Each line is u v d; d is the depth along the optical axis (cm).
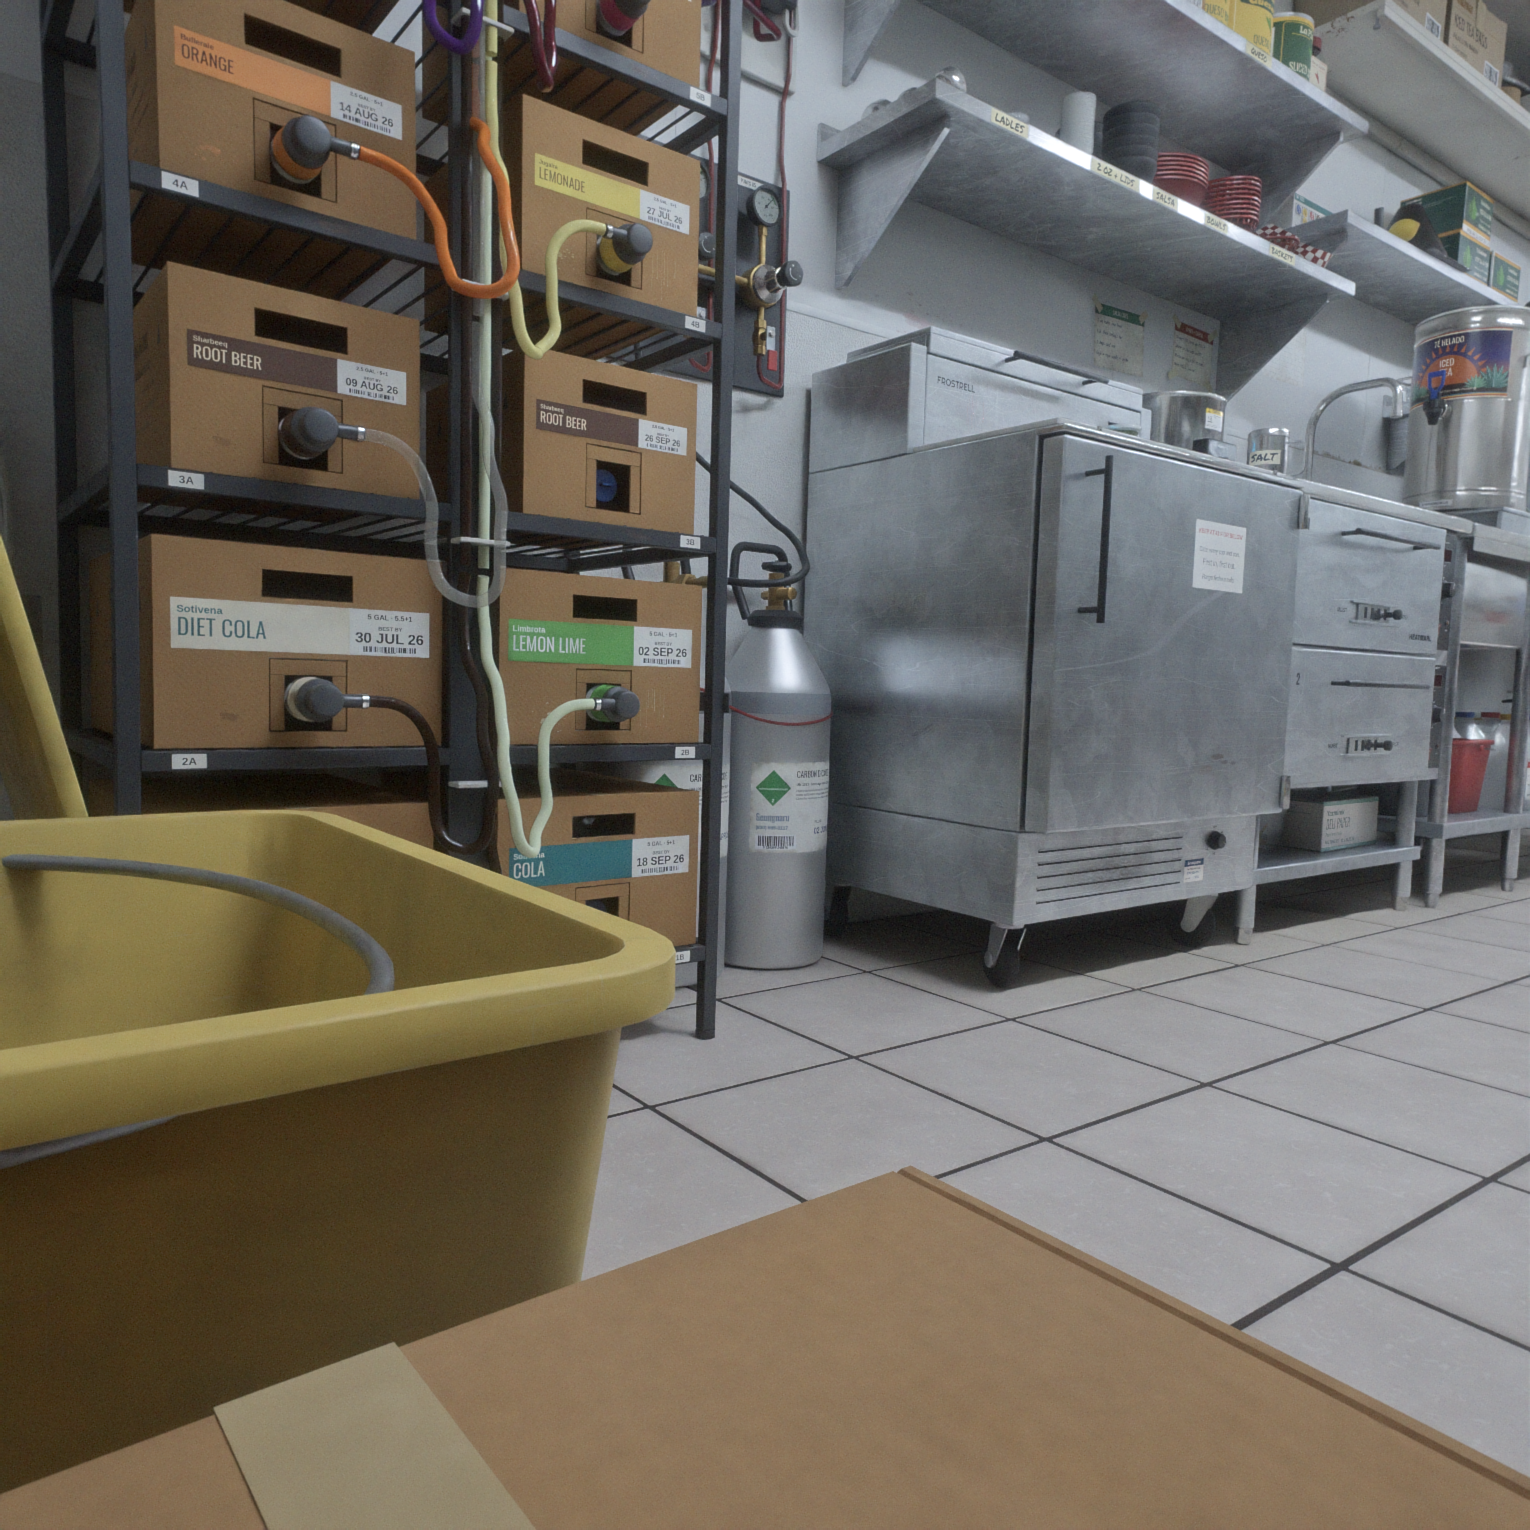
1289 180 274.3
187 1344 25.9
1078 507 165.4
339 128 115.8
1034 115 241.0
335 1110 27.0
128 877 56.6
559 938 36.8
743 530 202.6
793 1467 14.3
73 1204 23.9
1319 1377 16.6
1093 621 169.6
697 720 147.7
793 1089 133.7
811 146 205.8
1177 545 181.3
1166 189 234.1
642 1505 13.6
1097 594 169.7
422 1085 28.2
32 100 135.7
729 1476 14.1
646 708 142.8
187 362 108.9
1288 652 204.6
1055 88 244.3
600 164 142.6
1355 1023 168.9
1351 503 217.4
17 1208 23.3
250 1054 24.3
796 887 187.1
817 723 187.4
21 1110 21.9
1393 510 227.8
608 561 168.8
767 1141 118.5
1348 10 284.2
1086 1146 120.0
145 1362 25.4
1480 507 294.2
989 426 199.1
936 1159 115.4
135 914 56.8
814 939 190.9
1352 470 335.4
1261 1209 107.0
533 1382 15.8
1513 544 267.1
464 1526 13.2
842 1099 131.0
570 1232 32.1
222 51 109.1
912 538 186.8
